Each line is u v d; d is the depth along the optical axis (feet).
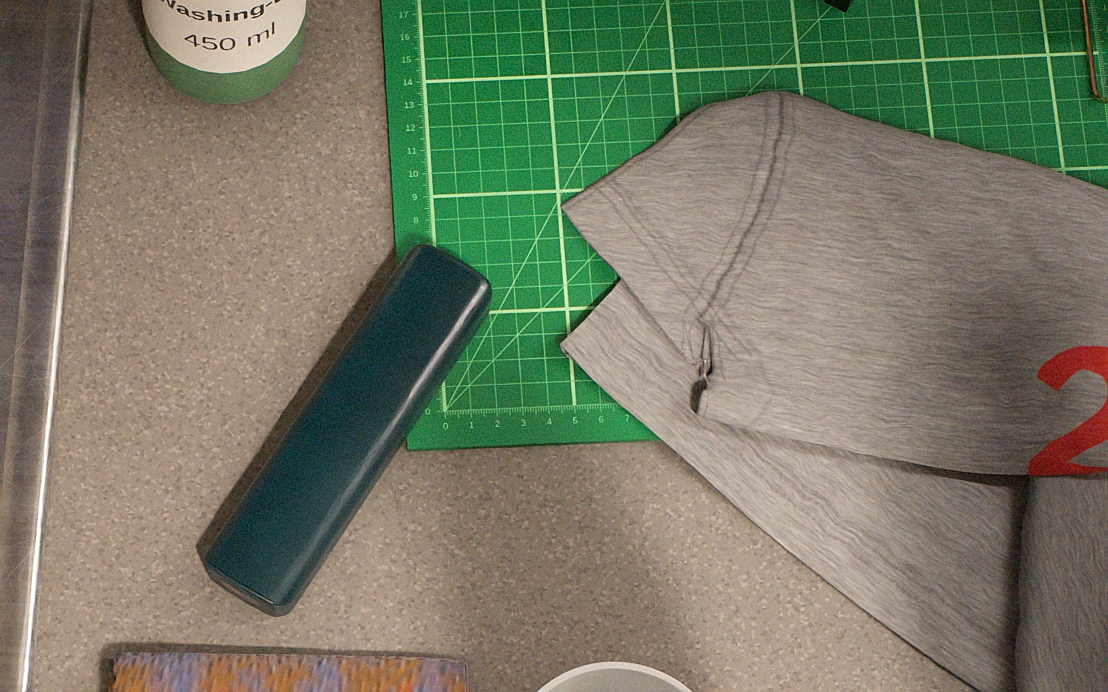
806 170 3.271
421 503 3.224
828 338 3.246
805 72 3.368
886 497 3.214
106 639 3.180
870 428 3.205
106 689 3.163
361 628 3.182
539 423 3.242
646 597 3.190
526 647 3.174
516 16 3.392
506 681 3.162
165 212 3.331
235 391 3.265
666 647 3.173
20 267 3.304
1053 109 3.351
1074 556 3.150
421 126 3.351
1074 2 3.392
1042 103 3.354
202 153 3.353
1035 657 3.119
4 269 3.303
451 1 3.399
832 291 3.261
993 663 3.157
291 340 3.283
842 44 3.378
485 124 3.351
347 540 3.212
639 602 3.188
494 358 3.265
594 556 3.204
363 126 3.362
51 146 3.343
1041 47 3.375
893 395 3.224
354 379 3.198
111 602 3.193
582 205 3.308
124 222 3.328
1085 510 3.167
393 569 3.201
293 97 3.373
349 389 3.194
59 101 3.359
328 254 3.314
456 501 3.224
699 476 3.231
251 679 3.107
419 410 3.215
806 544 3.201
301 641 3.178
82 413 3.259
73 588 3.198
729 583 3.194
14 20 3.397
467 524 3.216
